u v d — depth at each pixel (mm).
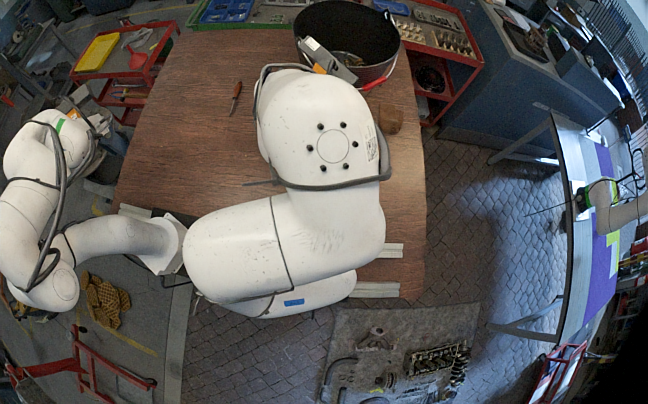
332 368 1050
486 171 1538
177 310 1264
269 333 1210
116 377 949
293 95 141
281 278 158
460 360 915
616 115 1669
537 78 795
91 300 1181
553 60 758
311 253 156
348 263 162
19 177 170
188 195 701
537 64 731
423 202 658
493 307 1098
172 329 1204
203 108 824
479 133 1424
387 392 947
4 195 142
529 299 1037
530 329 900
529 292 1065
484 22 957
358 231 154
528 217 1335
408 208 654
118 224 359
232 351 1153
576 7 1254
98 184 1274
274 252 156
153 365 1065
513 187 1461
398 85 831
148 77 1052
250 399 988
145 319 1221
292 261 156
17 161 181
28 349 813
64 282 179
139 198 700
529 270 1148
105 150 946
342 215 147
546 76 749
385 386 893
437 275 1279
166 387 988
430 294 1232
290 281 166
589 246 494
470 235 1358
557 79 718
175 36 2278
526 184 1451
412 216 644
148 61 1027
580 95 689
